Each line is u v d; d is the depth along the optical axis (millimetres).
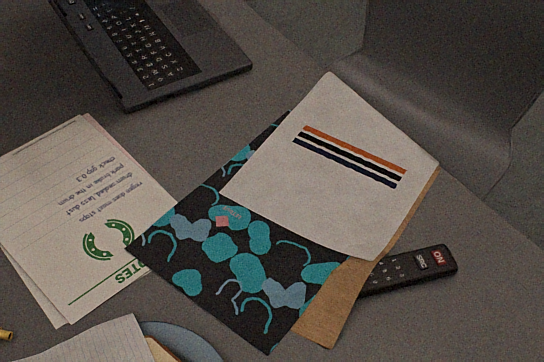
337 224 922
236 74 1116
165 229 906
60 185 953
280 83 1111
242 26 1207
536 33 1269
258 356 797
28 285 849
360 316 835
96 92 1083
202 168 985
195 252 884
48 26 1190
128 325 793
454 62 1433
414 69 1493
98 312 828
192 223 913
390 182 974
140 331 777
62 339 803
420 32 1452
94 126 1032
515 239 920
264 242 900
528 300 858
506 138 1381
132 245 888
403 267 864
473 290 865
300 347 806
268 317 828
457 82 1443
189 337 791
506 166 1355
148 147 1009
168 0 1222
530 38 1283
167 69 1098
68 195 941
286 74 1126
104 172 971
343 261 870
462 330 827
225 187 958
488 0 1320
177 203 937
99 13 1190
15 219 912
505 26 1316
